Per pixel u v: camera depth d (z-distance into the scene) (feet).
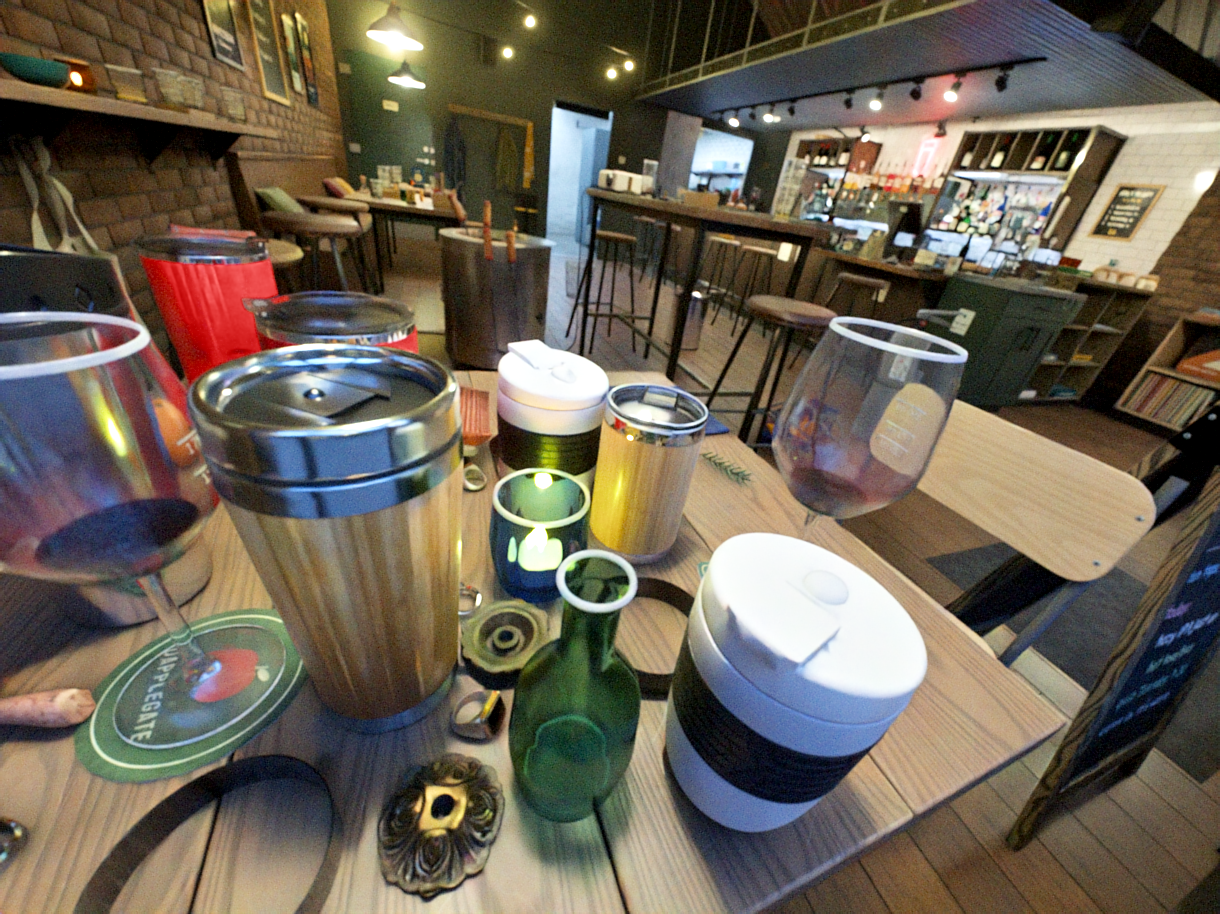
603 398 1.103
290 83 11.645
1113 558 2.031
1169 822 3.197
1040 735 0.905
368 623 0.575
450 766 0.688
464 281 7.171
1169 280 12.284
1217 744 3.804
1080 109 12.470
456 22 18.017
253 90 9.080
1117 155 13.016
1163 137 12.188
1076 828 3.077
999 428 2.412
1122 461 9.639
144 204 5.399
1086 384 12.526
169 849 0.572
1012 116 15.220
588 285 9.298
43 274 0.560
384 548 0.522
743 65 13.828
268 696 0.746
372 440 0.451
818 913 2.498
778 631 0.473
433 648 0.691
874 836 0.708
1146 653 2.508
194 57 6.772
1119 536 2.015
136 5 5.446
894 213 12.412
